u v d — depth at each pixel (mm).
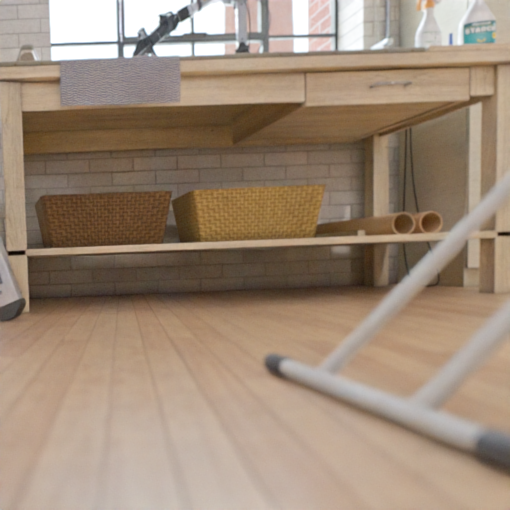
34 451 492
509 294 1888
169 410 608
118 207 2038
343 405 601
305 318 1423
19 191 1896
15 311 1627
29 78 1857
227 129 2619
